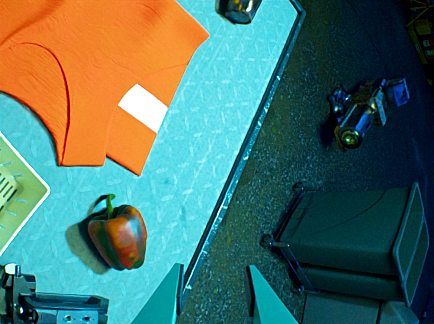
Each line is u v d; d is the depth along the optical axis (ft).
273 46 2.773
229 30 2.450
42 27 1.531
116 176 1.845
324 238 6.614
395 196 6.351
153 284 1.956
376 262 5.881
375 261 5.882
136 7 1.895
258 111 2.574
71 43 1.661
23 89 1.501
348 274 6.803
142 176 1.949
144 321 0.507
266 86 2.682
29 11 1.503
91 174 1.753
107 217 1.720
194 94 2.215
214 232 2.217
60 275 1.608
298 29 2.963
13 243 1.467
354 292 6.927
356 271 6.737
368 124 8.323
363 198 6.845
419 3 16.531
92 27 1.737
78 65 1.686
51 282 1.574
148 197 1.967
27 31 1.481
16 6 1.453
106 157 1.812
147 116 1.968
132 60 1.889
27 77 1.517
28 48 1.518
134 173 1.917
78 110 1.672
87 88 1.716
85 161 1.704
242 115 2.490
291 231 7.277
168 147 2.071
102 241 1.611
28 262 1.507
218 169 2.319
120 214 1.678
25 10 1.488
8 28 1.435
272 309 0.548
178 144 2.119
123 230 1.597
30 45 1.524
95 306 1.519
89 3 1.722
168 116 2.080
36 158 1.568
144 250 1.684
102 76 1.774
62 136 1.630
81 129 1.681
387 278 6.157
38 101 1.549
